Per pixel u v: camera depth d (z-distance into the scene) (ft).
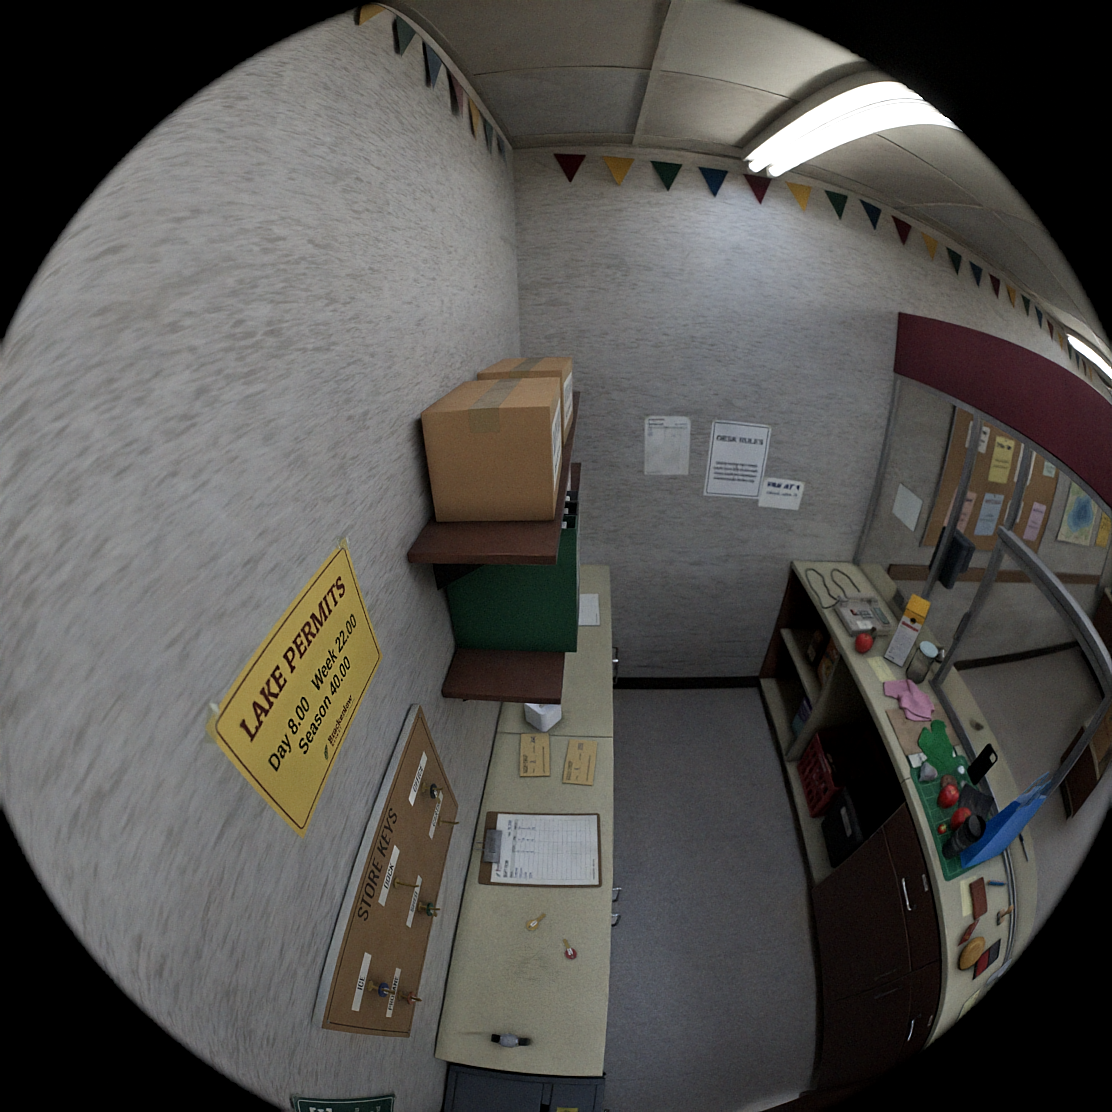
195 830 0.785
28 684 0.348
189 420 0.839
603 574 7.137
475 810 3.770
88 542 0.558
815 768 5.958
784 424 5.908
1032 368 2.203
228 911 0.794
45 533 0.426
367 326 1.713
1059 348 3.525
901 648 4.698
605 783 4.091
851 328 4.944
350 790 1.677
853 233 4.108
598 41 1.405
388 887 1.764
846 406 5.601
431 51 1.239
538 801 3.945
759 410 5.849
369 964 1.403
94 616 0.577
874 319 4.782
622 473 6.594
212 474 0.958
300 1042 0.749
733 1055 2.934
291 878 1.153
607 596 6.650
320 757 1.479
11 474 0.291
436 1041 1.977
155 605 0.773
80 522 0.530
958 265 3.741
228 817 0.932
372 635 1.981
